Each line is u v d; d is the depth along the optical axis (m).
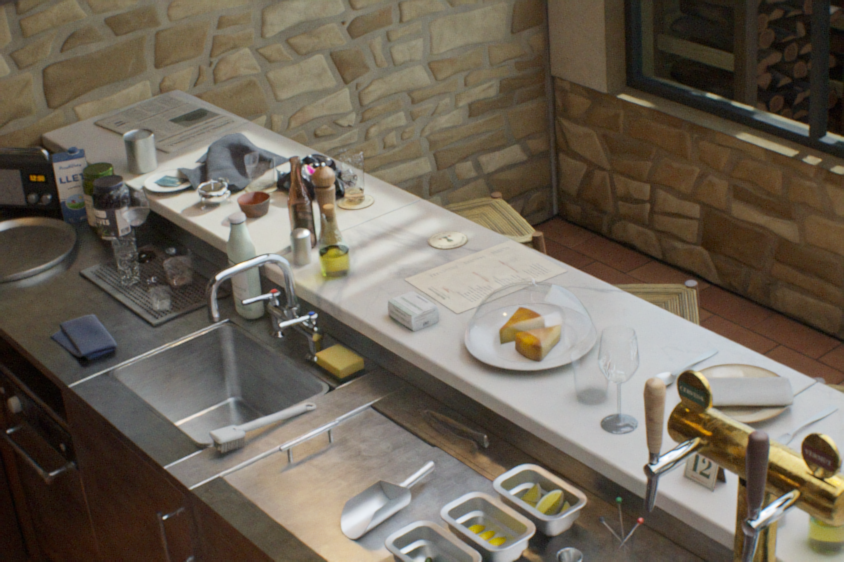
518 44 5.458
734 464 2.222
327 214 3.318
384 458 2.969
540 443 2.878
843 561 2.347
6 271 3.835
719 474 2.568
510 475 2.759
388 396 3.159
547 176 5.782
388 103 5.172
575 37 5.410
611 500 2.754
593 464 2.698
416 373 3.162
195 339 3.463
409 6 5.075
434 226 3.573
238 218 3.404
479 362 2.999
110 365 3.368
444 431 3.005
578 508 2.651
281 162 3.992
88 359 3.395
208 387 3.527
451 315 3.180
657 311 3.124
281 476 2.941
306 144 5.021
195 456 3.012
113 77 4.463
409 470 2.916
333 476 2.928
